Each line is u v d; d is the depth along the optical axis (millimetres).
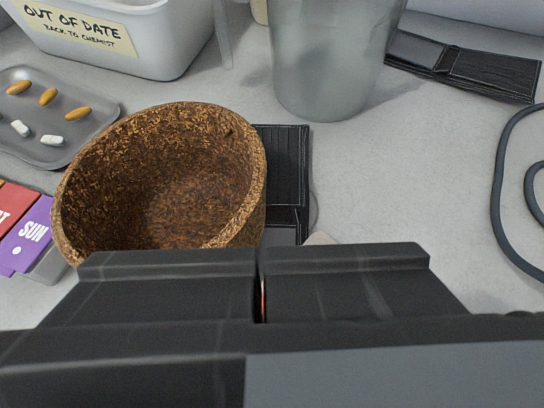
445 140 321
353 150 311
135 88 349
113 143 222
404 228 269
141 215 253
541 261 257
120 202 236
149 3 413
